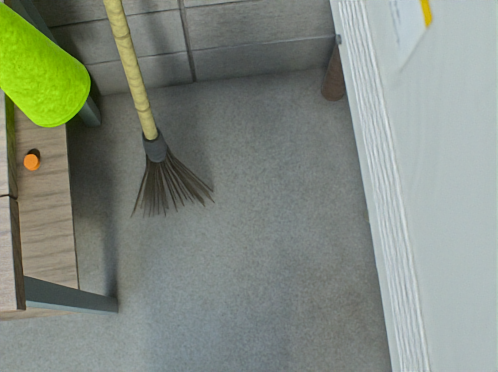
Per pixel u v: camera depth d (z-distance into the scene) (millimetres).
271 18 1330
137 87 1077
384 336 1507
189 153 1596
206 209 1567
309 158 1595
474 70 281
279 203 1572
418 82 363
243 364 1492
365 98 486
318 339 1505
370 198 526
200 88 1631
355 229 1560
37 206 1328
